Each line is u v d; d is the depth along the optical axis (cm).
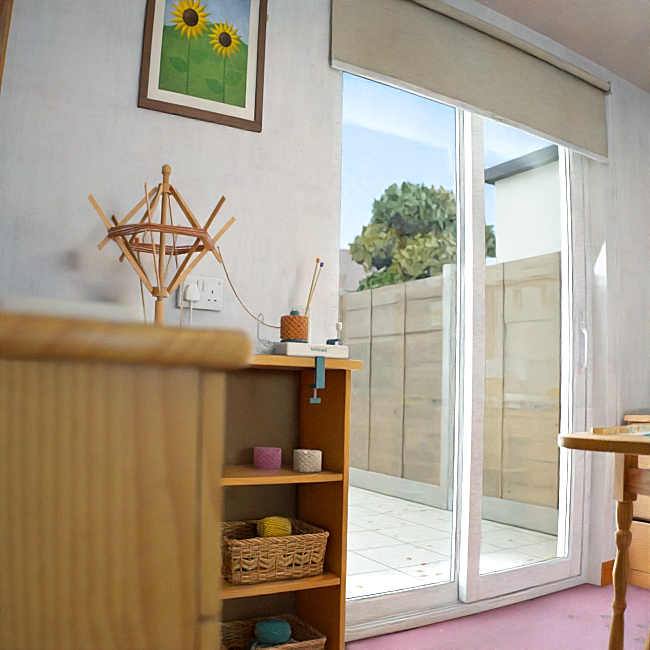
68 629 41.6
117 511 43.9
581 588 305.0
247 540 182.2
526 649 231.1
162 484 45.6
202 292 207.5
